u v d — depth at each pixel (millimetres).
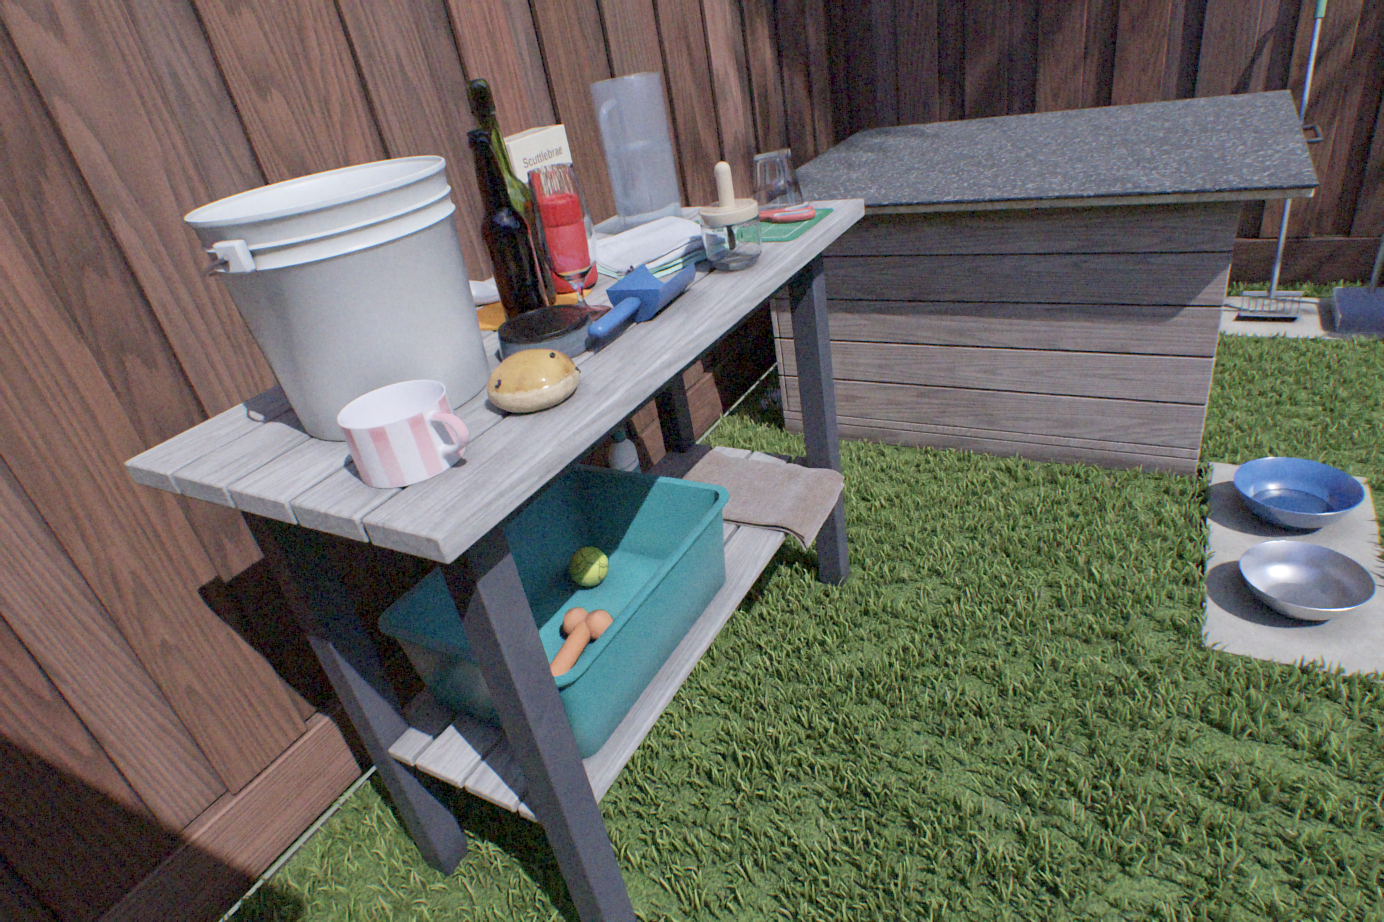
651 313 968
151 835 1138
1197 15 2367
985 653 1435
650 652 1097
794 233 1209
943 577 1630
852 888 1096
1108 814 1113
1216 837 1078
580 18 1729
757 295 1039
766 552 1336
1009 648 1435
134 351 1060
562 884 1167
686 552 1137
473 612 773
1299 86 2321
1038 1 2539
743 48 2344
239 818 1240
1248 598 1438
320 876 1242
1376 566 1453
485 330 1056
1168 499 1699
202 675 1170
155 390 1088
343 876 1257
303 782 1331
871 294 1932
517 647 800
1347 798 1098
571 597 1314
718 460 1612
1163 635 1402
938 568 1616
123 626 1071
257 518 910
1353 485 1555
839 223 1254
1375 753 1147
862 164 2137
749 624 1589
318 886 1245
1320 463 1619
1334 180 2400
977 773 1227
